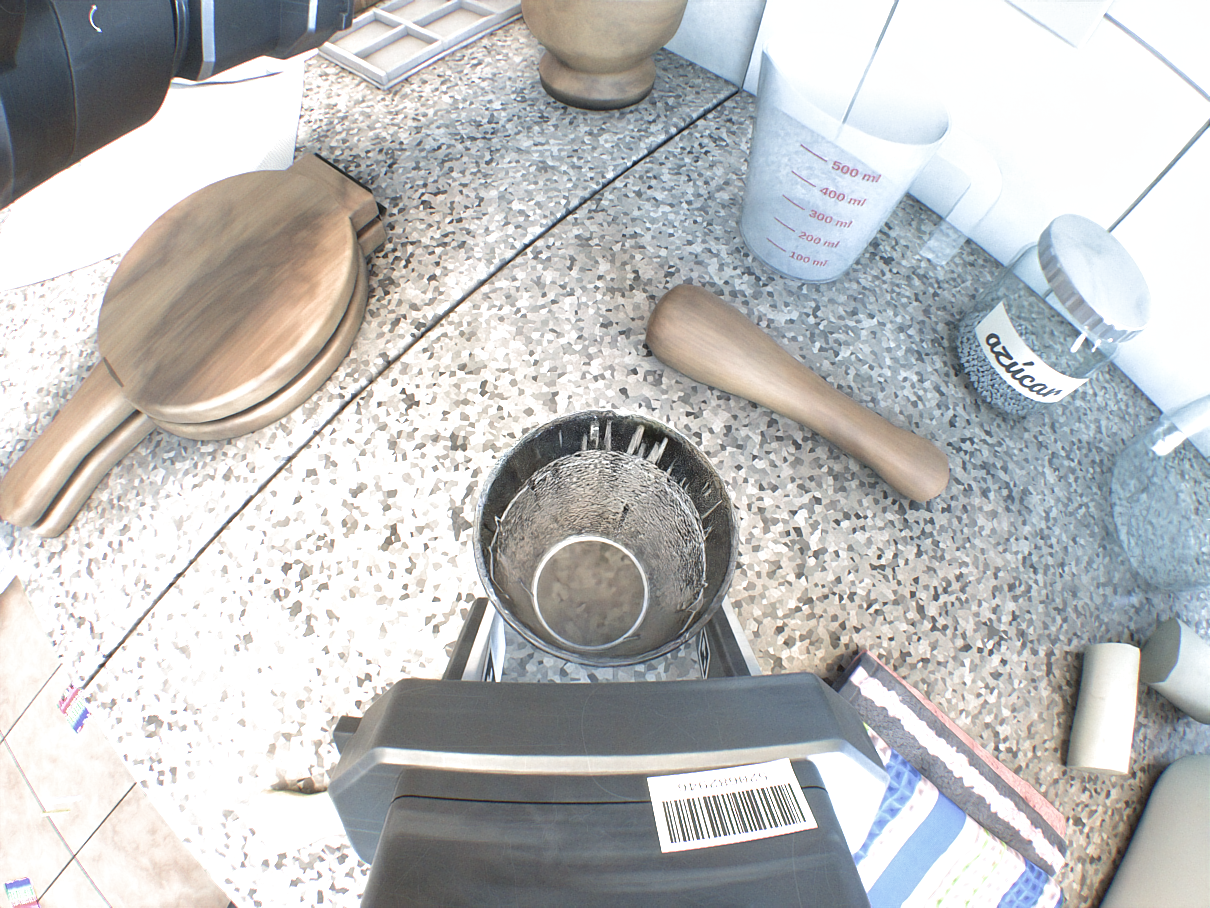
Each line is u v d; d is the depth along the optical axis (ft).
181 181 1.203
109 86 0.419
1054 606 0.966
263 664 0.827
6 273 1.068
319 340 0.942
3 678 3.005
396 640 0.869
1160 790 0.765
